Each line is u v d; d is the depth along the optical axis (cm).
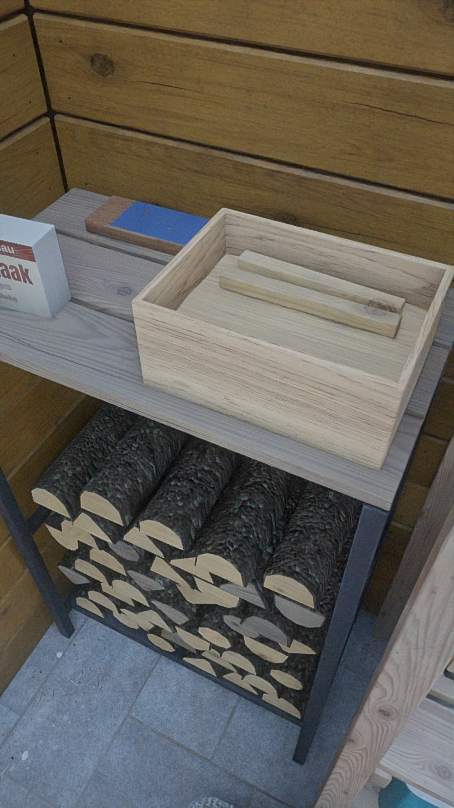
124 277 78.7
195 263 65.7
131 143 86.3
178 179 86.8
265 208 83.5
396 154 70.7
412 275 63.1
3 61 78.5
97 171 92.5
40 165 90.6
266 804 119.9
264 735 128.2
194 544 96.0
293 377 54.5
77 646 140.9
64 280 73.3
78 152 91.7
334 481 57.5
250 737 128.0
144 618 119.8
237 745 127.0
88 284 77.7
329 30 65.1
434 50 62.0
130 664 138.1
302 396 55.6
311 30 65.9
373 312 61.7
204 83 75.5
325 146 73.9
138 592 111.9
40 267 68.1
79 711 131.5
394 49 63.6
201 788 121.8
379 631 138.6
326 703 132.4
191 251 63.9
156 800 120.5
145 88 79.6
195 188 86.5
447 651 48.2
